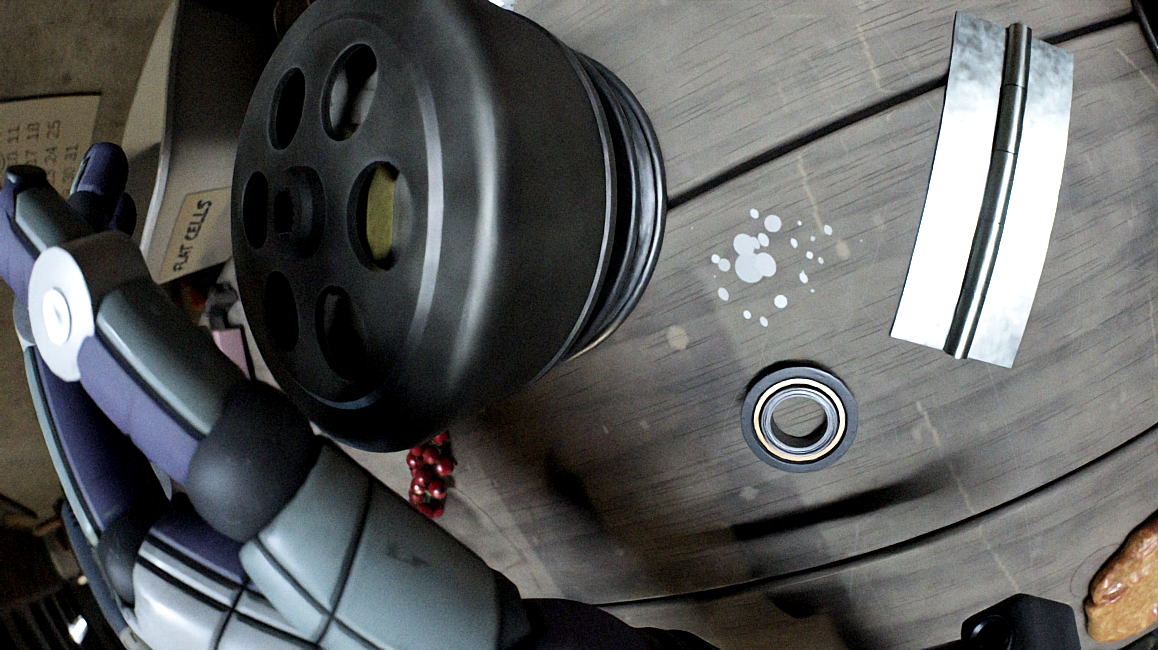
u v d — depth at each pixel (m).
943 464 0.133
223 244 0.190
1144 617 0.110
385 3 0.064
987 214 0.111
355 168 0.070
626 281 0.142
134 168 0.147
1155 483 0.112
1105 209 0.105
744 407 0.137
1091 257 0.109
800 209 0.130
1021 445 0.125
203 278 0.240
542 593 0.187
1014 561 0.131
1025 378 0.121
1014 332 0.119
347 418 0.085
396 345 0.074
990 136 0.110
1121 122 0.098
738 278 0.138
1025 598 0.065
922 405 0.131
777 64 0.123
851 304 0.131
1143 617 0.110
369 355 0.077
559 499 0.171
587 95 0.096
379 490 0.053
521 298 0.077
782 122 0.126
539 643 0.063
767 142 0.129
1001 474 0.128
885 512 0.140
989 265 0.113
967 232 0.118
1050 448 0.122
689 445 0.152
